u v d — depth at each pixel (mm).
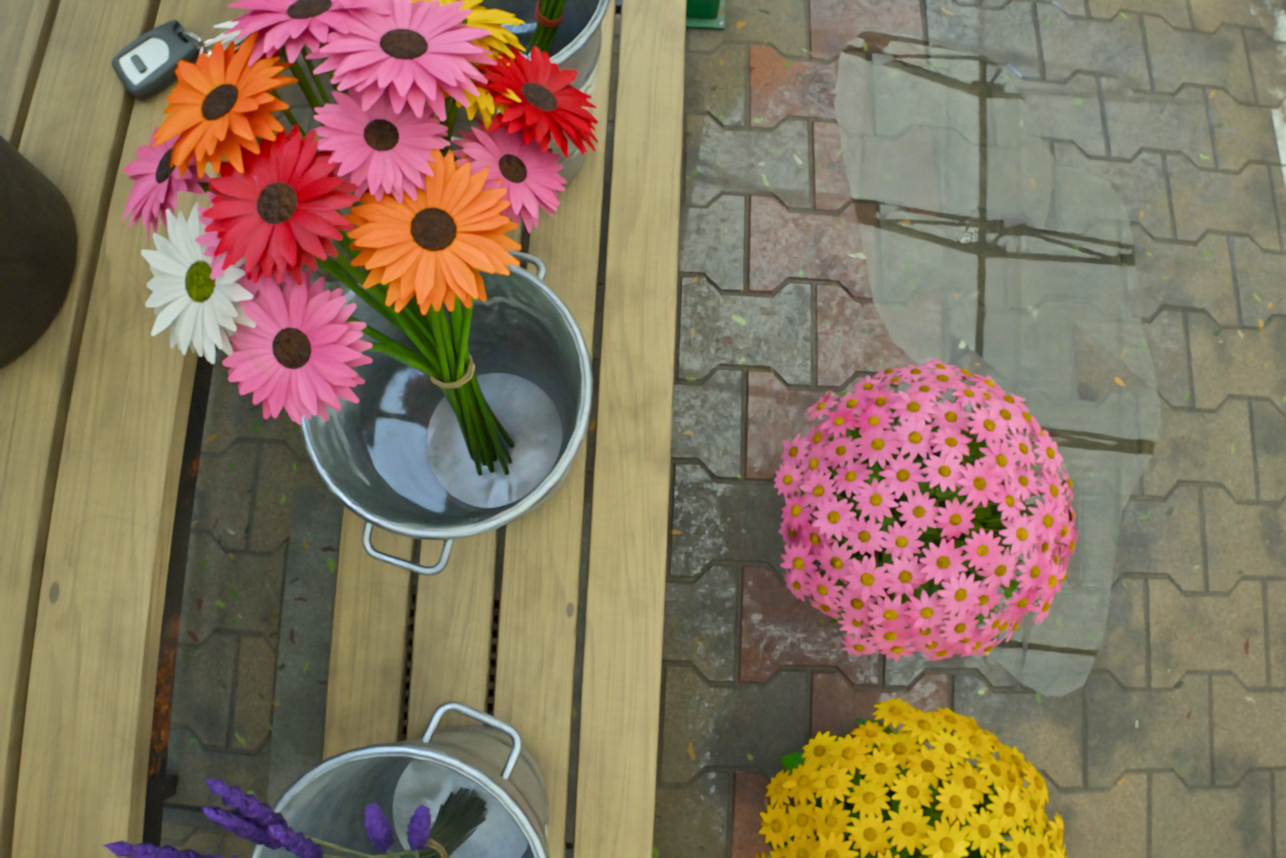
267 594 1025
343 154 304
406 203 323
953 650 725
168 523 473
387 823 329
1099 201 1116
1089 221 1110
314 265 306
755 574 1023
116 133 514
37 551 463
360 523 740
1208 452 1045
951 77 1155
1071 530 759
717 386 1070
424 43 309
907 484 682
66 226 482
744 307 1090
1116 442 1049
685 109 1148
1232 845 947
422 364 520
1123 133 1138
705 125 1142
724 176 1127
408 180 318
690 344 1081
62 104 517
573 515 740
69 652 447
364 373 579
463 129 634
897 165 1128
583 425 499
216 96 303
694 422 1061
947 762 685
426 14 316
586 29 553
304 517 1043
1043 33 1171
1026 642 1002
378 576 731
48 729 439
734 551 1030
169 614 485
